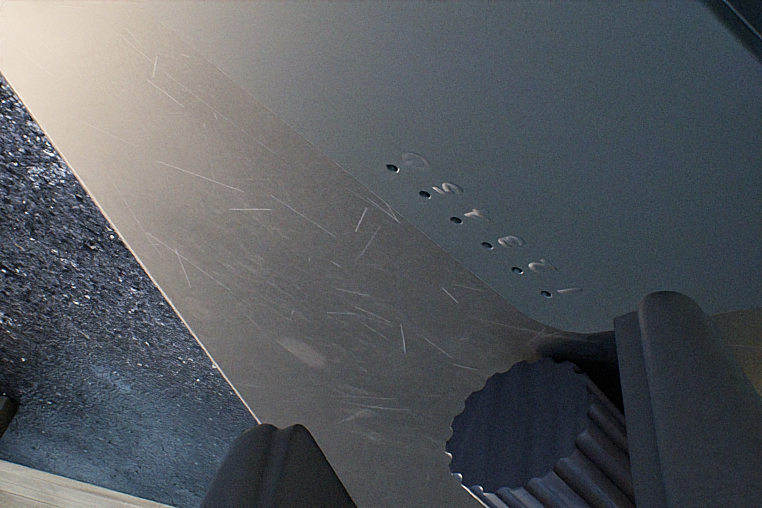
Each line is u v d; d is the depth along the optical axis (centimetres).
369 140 16.1
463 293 23.6
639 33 13.1
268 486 6.0
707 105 13.5
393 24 14.3
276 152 22.1
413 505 32.5
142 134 23.1
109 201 25.5
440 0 13.7
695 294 16.3
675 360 5.4
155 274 27.3
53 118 23.7
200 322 28.4
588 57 13.6
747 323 21.2
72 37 21.4
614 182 15.1
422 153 16.0
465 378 26.2
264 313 27.0
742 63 12.9
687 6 12.5
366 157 16.4
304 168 22.2
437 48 14.3
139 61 21.3
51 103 23.3
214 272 26.3
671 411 5.2
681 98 13.6
